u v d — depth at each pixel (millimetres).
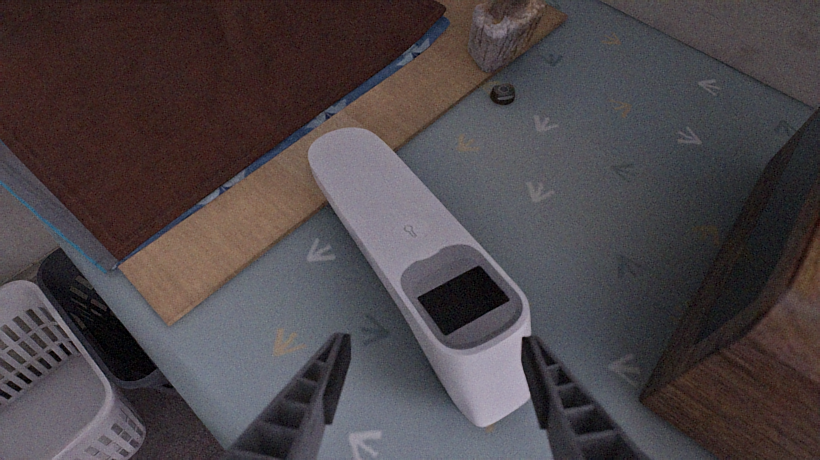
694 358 165
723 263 214
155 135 265
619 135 284
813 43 309
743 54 340
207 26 314
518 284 233
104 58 296
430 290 184
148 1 326
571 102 297
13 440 986
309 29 315
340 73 294
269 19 319
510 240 245
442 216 206
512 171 268
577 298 230
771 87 310
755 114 295
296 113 276
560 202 258
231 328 218
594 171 270
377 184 222
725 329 154
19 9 324
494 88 291
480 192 260
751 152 279
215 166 255
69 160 255
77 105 276
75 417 1011
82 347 836
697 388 169
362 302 226
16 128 266
